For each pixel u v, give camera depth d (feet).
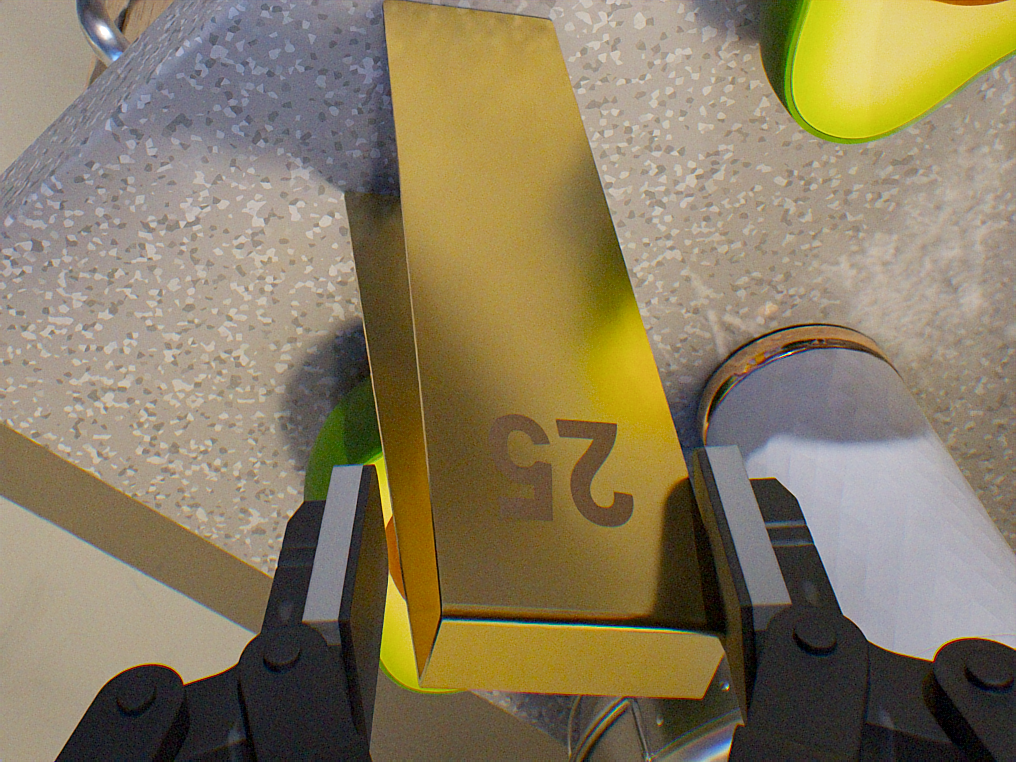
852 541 0.951
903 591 0.901
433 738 1.433
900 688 0.468
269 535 1.230
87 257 1.048
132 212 1.029
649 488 0.615
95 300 1.070
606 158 1.041
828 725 0.437
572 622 0.550
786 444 1.050
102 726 0.479
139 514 1.329
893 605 0.896
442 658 0.553
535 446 0.624
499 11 0.965
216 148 1.005
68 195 1.016
